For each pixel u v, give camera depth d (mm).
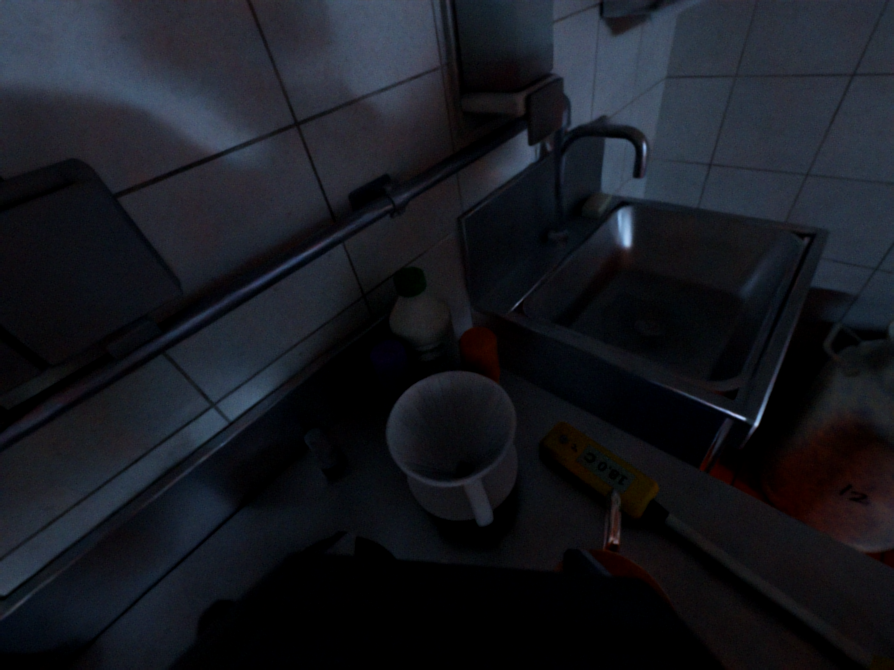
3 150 232
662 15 650
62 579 322
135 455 349
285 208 371
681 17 882
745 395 463
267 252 373
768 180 952
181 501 377
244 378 402
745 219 707
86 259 237
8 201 207
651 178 1129
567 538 355
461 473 418
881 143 794
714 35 864
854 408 828
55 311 235
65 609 333
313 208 392
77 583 332
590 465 379
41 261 223
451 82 463
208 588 375
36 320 230
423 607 79
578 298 758
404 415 364
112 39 248
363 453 456
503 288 675
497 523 375
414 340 414
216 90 298
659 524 352
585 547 348
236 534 410
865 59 745
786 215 969
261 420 413
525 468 411
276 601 78
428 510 357
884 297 937
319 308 441
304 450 475
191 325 299
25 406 248
